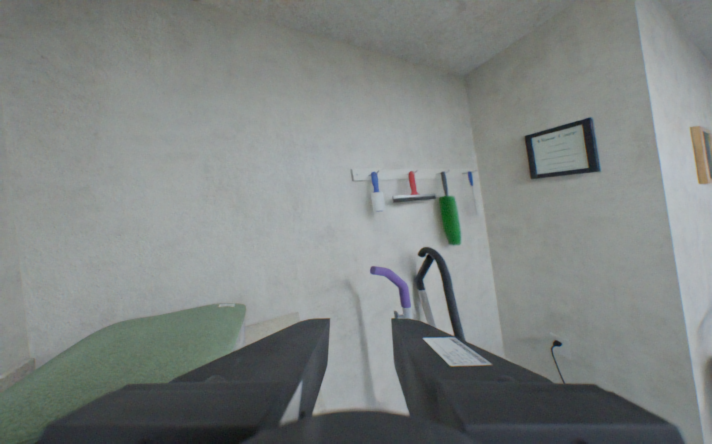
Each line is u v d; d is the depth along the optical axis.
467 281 1.122
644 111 0.675
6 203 0.482
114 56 0.588
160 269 0.597
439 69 1.147
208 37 0.689
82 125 0.552
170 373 0.328
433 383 0.051
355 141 0.894
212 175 0.667
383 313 0.892
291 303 0.739
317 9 0.741
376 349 0.866
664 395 0.705
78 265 0.531
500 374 0.056
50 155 0.524
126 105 0.591
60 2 0.551
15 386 0.331
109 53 0.584
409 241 0.977
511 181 1.065
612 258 0.777
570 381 0.937
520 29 0.906
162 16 0.641
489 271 1.204
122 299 0.560
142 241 0.585
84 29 0.566
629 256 0.739
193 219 0.638
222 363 0.062
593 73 0.766
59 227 0.522
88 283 0.536
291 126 0.783
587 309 0.857
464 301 1.102
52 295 0.510
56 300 0.512
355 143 0.893
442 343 0.075
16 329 0.471
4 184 0.482
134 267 0.575
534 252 1.008
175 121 0.636
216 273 0.653
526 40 0.939
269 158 0.743
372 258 0.889
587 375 0.881
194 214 0.640
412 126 1.035
